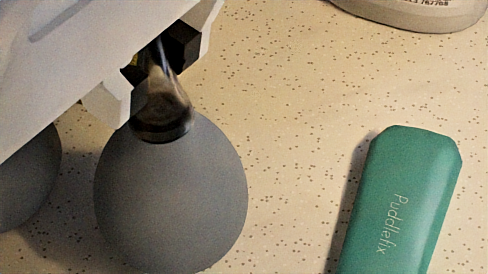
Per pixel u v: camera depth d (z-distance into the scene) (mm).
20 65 301
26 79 307
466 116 522
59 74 320
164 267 441
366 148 512
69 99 332
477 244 478
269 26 561
